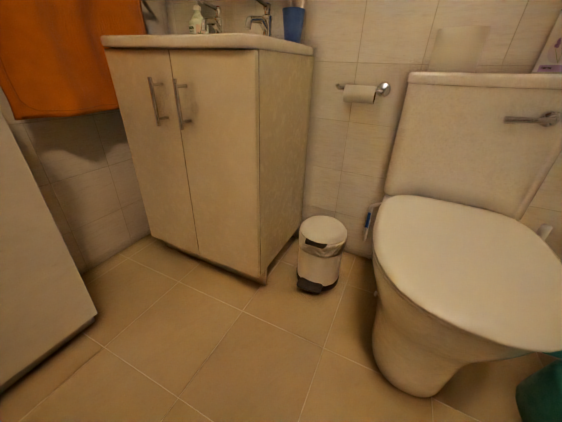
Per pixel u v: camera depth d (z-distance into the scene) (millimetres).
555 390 594
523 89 583
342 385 700
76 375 706
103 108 865
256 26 962
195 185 863
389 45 809
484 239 556
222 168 779
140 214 1216
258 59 612
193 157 813
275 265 1117
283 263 1130
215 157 773
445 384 658
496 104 613
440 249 520
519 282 446
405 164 758
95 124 948
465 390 701
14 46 660
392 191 809
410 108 694
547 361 782
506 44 698
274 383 699
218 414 634
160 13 1076
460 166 698
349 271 1097
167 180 917
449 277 451
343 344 804
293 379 710
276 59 682
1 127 517
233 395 671
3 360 613
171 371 719
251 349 782
